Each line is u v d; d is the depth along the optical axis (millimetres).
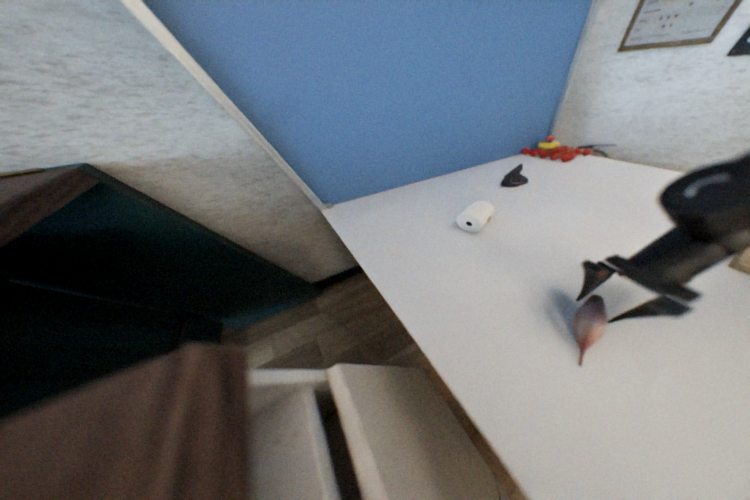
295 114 414
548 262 384
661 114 872
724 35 660
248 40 323
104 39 371
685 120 832
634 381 233
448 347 269
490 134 738
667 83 808
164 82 434
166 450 84
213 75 328
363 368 312
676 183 157
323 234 911
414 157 633
